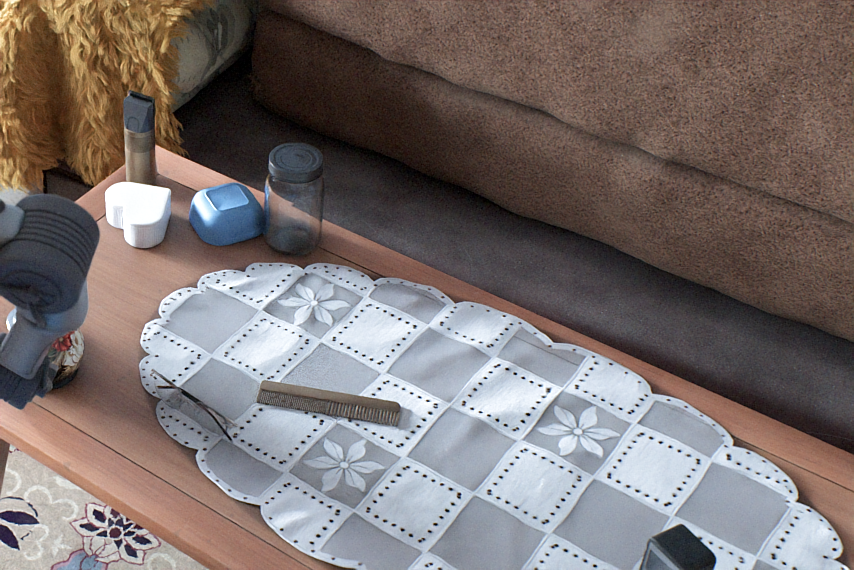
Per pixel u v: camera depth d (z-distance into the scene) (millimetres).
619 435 1747
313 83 2376
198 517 1693
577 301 2123
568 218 2178
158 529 1696
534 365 1845
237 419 1806
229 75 2643
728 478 1689
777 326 2058
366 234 2286
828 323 1984
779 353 2015
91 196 2180
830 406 1944
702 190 1990
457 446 1748
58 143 2568
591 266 2182
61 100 2518
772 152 1894
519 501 1677
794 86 1840
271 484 1722
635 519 1652
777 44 1838
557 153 2108
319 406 1810
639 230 2086
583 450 1736
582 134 2081
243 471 1744
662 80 1951
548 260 2193
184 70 2397
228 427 1801
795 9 1808
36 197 1293
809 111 1839
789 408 1963
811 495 1663
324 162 2424
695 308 2097
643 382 1808
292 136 2481
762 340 2036
